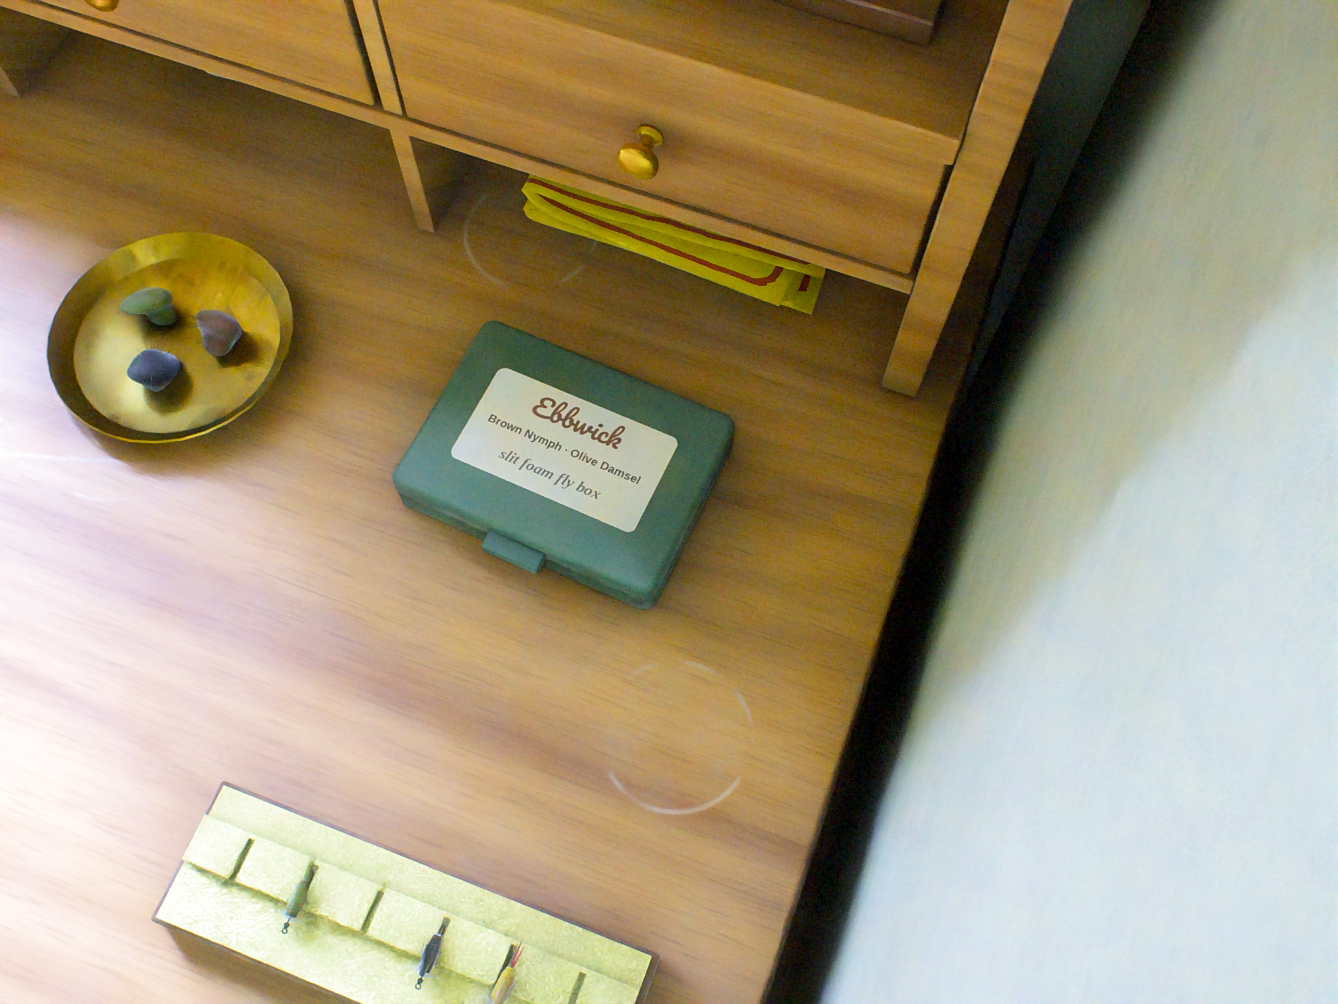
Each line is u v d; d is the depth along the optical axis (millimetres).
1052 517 363
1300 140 233
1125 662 229
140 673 550
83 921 508
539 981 479
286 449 594
